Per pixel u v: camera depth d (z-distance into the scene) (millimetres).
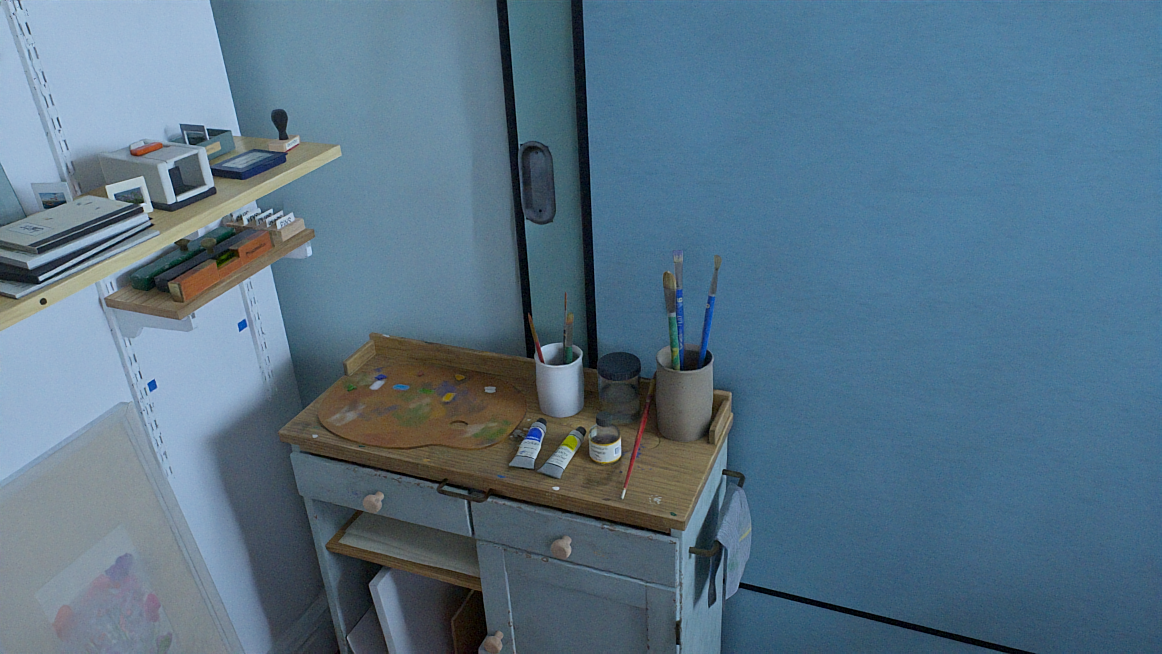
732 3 1243
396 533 1666
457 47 1493
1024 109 1170
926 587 1561
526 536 1423
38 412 1357
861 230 1320
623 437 1468
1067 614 1483
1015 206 1227
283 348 1848
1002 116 1183
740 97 1297
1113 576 1422
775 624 1726
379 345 1732
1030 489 1407
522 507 1399
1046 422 1348
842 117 1258
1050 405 1334
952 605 1558
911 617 1601
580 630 1479
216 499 1730
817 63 1238
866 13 1187
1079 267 1233
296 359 1974
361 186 1696
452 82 1526
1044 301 1270
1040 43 1130
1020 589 1494
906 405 1419
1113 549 1401
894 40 1189
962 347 1343
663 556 1334
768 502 1603
